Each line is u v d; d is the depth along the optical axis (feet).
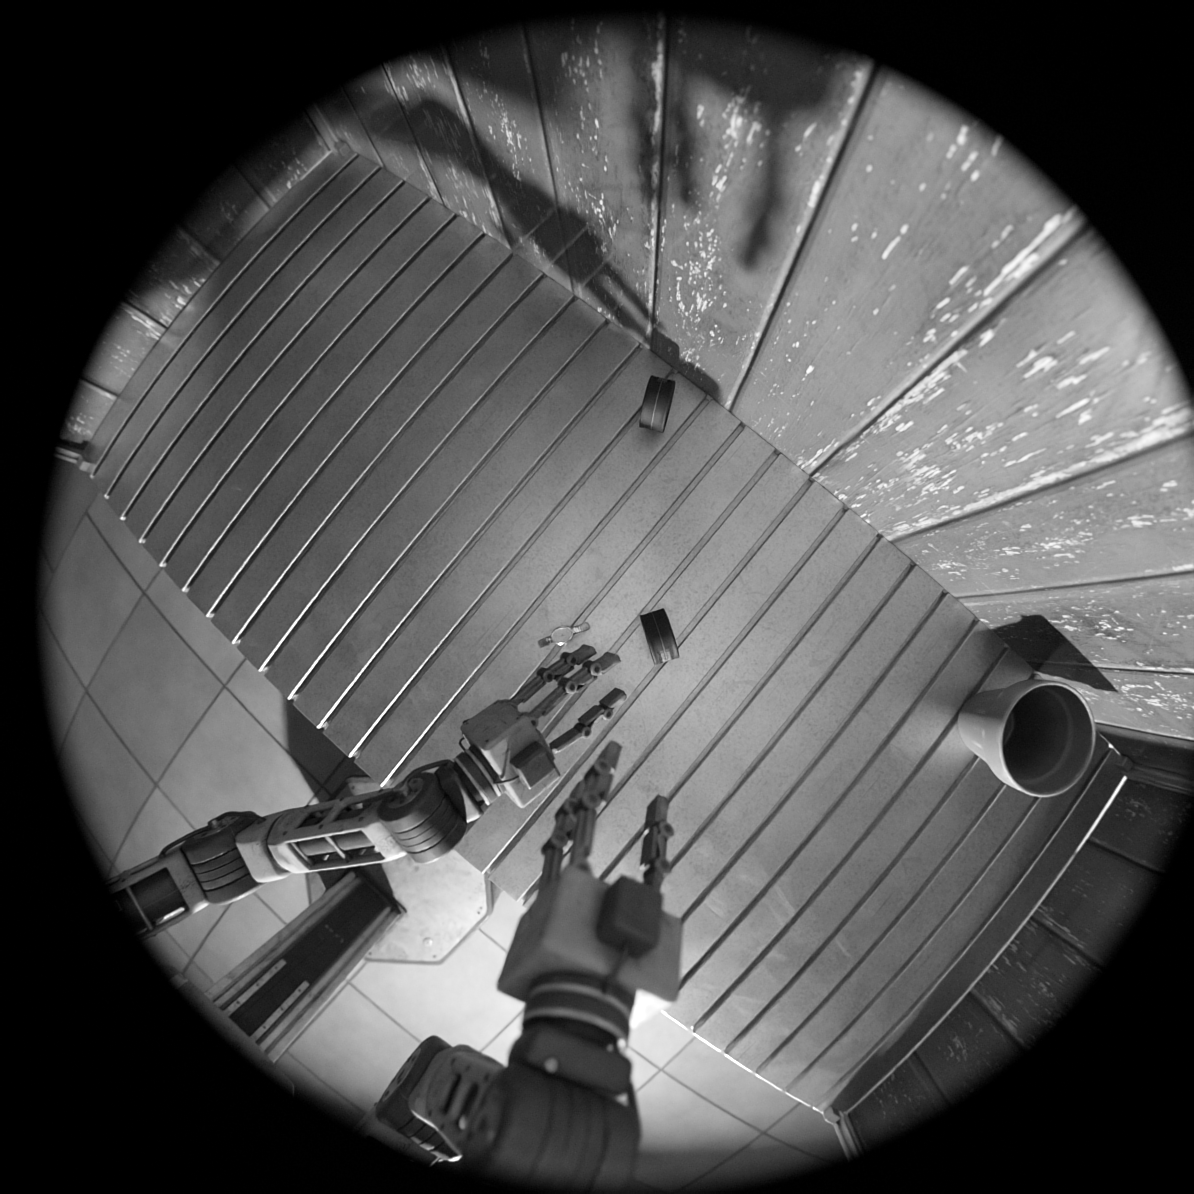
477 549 2.343
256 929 4.770
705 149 1.191
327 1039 4.706
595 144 1.416
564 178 1.659
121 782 4.850
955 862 2.256
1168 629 1.377
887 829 2.267
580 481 2.395
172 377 2.402
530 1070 0.750
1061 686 1.885
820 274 1.317
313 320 2.428
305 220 2.440
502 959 4.754
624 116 1.247
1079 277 0.822
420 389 2.383
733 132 1.092
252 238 2.440
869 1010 2.222
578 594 2.330
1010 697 1.906
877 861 2.260
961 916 2.242
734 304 1.683
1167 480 1.013
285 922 4.791
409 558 2.343
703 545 2.377
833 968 2.236
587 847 1.108
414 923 3.936
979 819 2.270
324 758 4.858
